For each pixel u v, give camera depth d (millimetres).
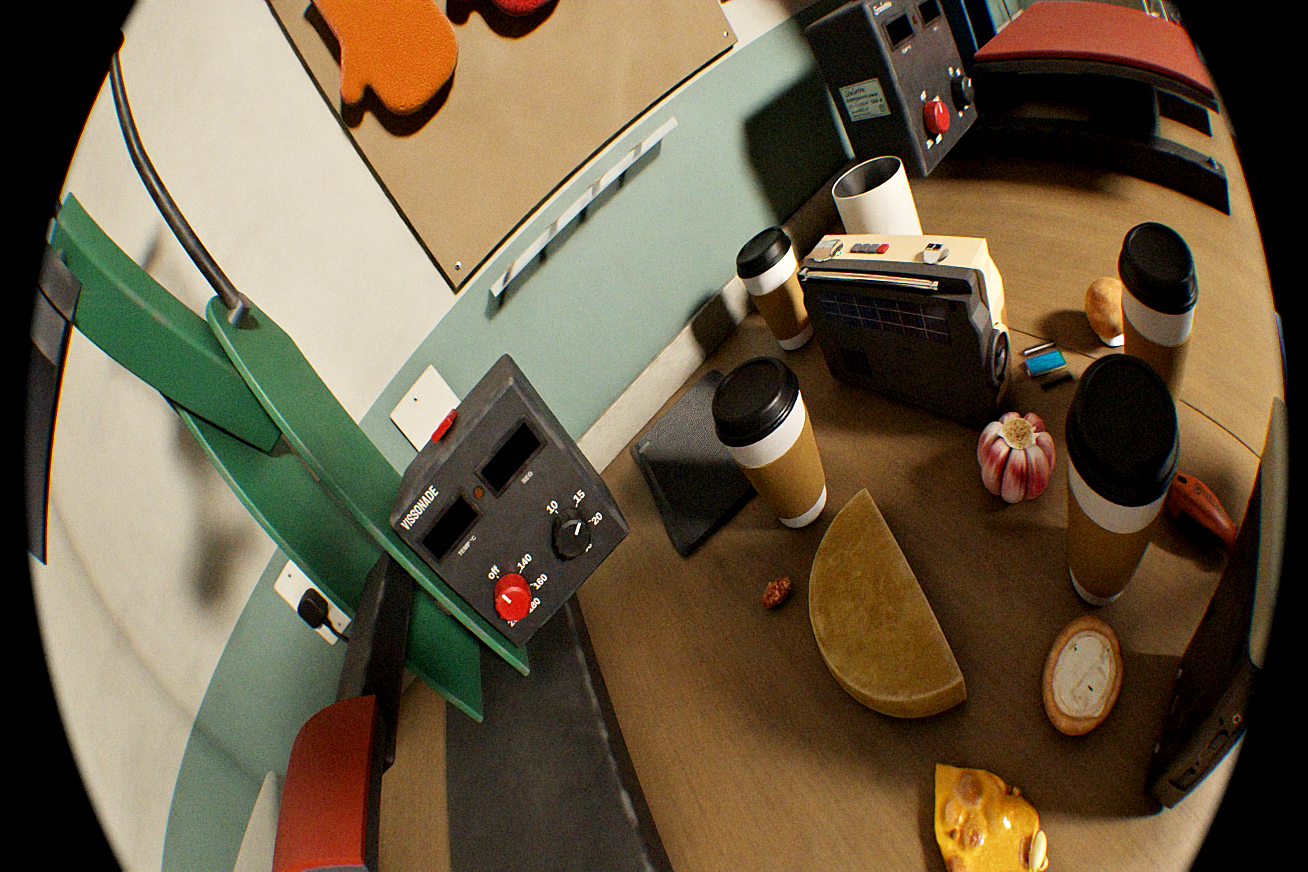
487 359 511
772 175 579
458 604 344
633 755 303
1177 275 107
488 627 366
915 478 296
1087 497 131
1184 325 110
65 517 211
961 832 146
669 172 527
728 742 268
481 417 307
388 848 372
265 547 447
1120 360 123
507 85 414
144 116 193
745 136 548
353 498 287
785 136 568
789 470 298
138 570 340
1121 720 115
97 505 274
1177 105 175
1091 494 127
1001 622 199
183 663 406
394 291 446
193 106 248
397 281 444
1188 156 147
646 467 520
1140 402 110
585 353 555
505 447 317
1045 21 308
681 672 326
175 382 185
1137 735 102
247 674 467
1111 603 151
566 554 342
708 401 525
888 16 312
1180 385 131
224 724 459
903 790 184
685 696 310
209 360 204
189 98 239
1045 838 113
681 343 583
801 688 261
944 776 170
